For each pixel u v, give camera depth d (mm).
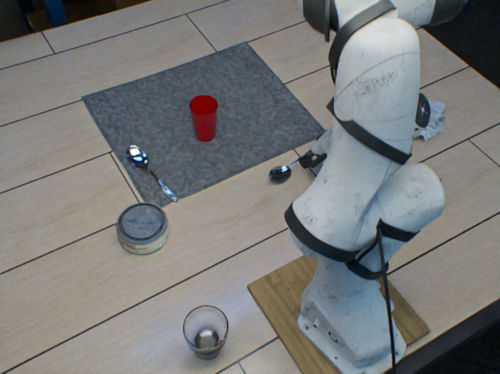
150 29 1698
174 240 1243
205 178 1349
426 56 1659
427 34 1721
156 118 1467
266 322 1131
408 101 711
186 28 1708
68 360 1076
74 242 1233
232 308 1147
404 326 1121
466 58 2793
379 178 770
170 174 1353
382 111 706
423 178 855
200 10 1765
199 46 1659
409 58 682
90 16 2543
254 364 1078
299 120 1480
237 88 1549
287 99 1528
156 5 1771
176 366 1072
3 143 1401
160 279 1183
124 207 1294
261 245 1242
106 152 1395
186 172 1359
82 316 1129
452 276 1211
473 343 1891
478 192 1353
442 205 866
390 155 748
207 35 1692
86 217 1274
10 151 1386
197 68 1593
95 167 1365
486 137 1465
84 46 1638
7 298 1150
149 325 1120
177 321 1127
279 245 1243
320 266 994
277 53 1652
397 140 739
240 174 1366
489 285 1201
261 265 1211
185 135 1434
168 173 1355
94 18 1718
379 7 693
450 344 1121
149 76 1565
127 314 1133
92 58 1608
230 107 1502
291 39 1693
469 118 1506
